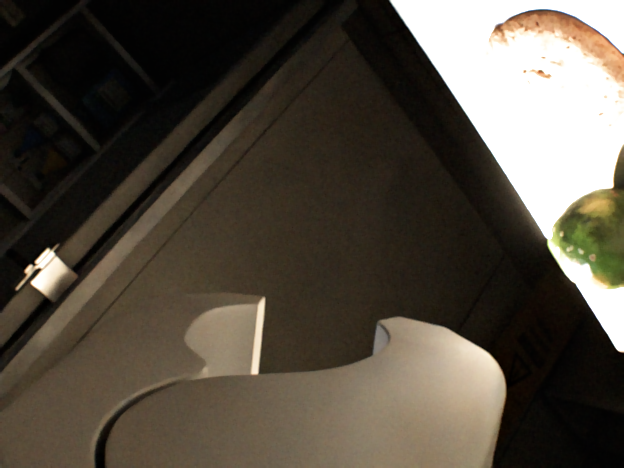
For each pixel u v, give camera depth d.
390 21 1.603
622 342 0.398
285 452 0.075
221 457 0.072
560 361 2.056
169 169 1.440
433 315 1.777
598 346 1.987
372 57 1.653
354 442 0.080
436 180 1.783
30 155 2.722
